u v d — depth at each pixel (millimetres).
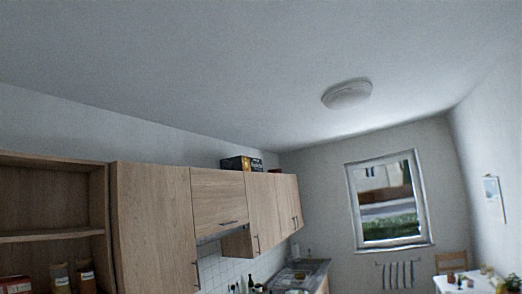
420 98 1531
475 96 1379
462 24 659
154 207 949
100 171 869
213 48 791
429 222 2085
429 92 1413
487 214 1412
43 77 716
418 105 1705
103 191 826
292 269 2537
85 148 984
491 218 1325
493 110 1161
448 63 984
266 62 928
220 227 1323
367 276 2352
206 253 1567
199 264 1474
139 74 872
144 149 1326
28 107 751
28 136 737
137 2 520
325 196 2846
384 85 1254
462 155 1854
